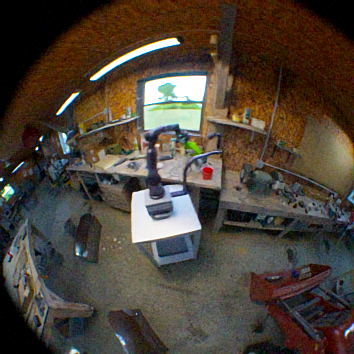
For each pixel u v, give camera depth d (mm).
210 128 1300
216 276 1398
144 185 1374
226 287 1280
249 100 992
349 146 679
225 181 1537
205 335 696
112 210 1912
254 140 1359
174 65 709
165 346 454
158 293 1116
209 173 1167
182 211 1025
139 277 1220
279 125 1113
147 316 803
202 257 1591
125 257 1376
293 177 1586
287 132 1140
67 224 1135
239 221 1701
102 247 1356
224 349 476
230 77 777
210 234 1867
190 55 592
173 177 1225
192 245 1571
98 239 1393
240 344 521
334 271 1018
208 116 1125
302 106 777
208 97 1056
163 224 917
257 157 1519
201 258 1579
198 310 1010
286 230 1646
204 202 2115
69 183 2041
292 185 1634
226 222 1690
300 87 579
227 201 1310
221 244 1759
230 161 1644
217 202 2002
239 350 426
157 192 825
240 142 1421
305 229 1645
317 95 516
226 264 1534
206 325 831
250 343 503
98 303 624
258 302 1064
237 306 1054
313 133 956
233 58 556
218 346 530
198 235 1012
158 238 829
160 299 1056
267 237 1872
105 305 666
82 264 962
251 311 966
